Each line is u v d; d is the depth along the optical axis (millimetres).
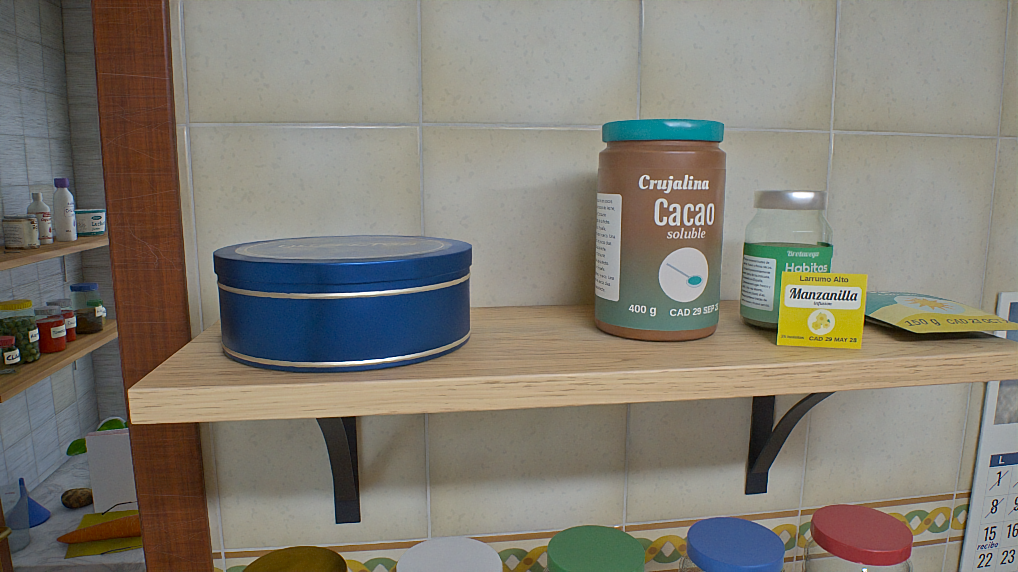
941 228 680
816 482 710
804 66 630
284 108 573
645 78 612
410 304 425
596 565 519
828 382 441
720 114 627
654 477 681
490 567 516
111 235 559
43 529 1742
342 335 409
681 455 681
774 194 508
